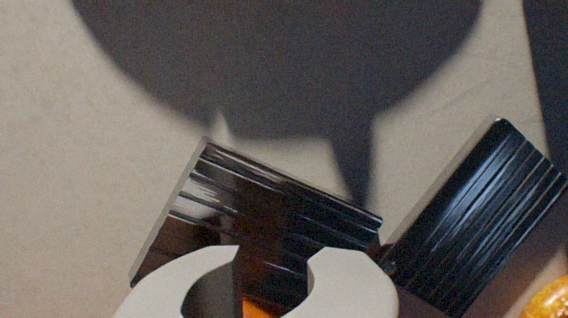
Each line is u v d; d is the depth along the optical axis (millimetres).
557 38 263
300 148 237
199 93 212
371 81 236
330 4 217
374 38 229
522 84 266
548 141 286
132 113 206
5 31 182
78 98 197
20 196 203
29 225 208
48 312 225
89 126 202
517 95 267
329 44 223
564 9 258
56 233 213
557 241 318
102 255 223
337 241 251
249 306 248
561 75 272
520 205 283
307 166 241
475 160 262
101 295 230
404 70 240
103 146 207
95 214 216
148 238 225
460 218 273
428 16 234
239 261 211
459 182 263
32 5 182
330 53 225
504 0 244
